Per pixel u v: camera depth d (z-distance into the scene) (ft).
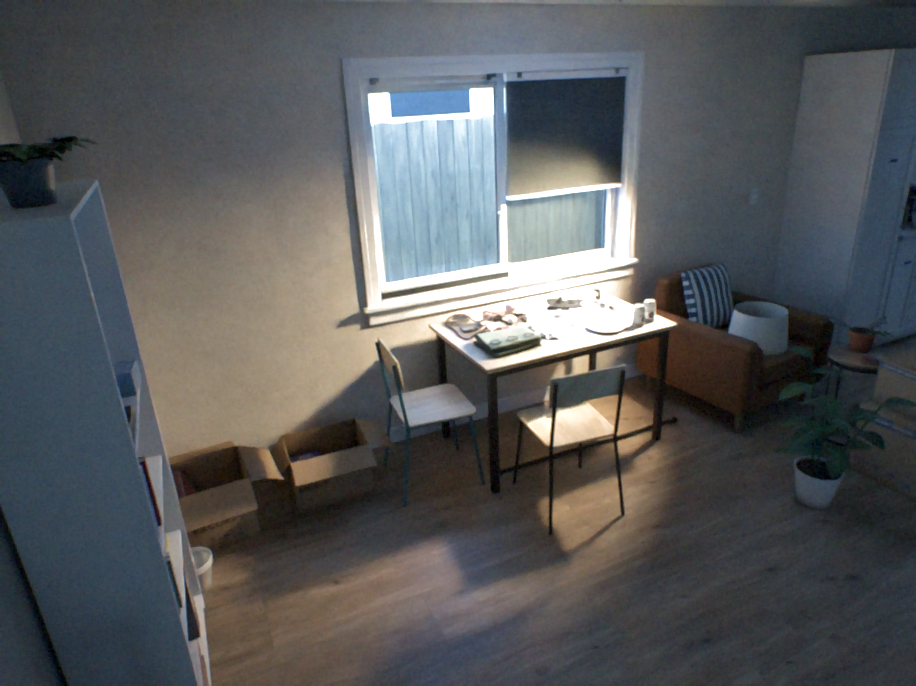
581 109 12.333
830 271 14.661
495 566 9.257
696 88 13.225
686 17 12.574
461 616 8.405
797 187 15.013
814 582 8.681
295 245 10.657
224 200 9.958
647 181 13.435
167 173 9.498
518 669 7.597
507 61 11.200
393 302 11.759
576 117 12.339
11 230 4.326
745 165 14.504
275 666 7.799
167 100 9.204
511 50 11.221
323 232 10.793
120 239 9.504
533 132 12.029
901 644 7.681
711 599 8.481
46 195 4.928
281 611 8.634
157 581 5.591
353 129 10.419
